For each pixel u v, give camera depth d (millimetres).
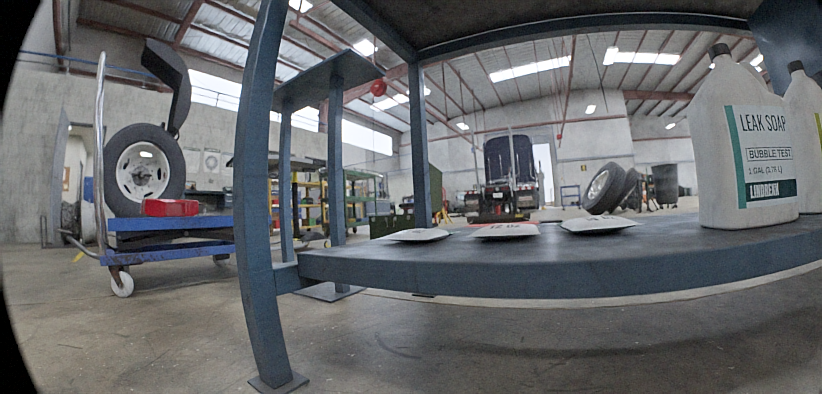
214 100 8524
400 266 306
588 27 618
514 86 16010
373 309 716
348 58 784
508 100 18261
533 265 242
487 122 19481
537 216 5899
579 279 223
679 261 178
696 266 169
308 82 901
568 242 336
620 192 3598
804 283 199
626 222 347
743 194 190
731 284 418
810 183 129
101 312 350
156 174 1867
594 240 324
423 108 875
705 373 201
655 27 533
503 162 12330
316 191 8248
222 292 787
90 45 2971
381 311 700
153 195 1732
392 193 18951
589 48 11277
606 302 579
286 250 987
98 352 201
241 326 528
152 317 448
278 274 357
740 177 193
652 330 379
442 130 21060
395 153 22275
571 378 317
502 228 422
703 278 164
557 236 411
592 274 217
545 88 16406
